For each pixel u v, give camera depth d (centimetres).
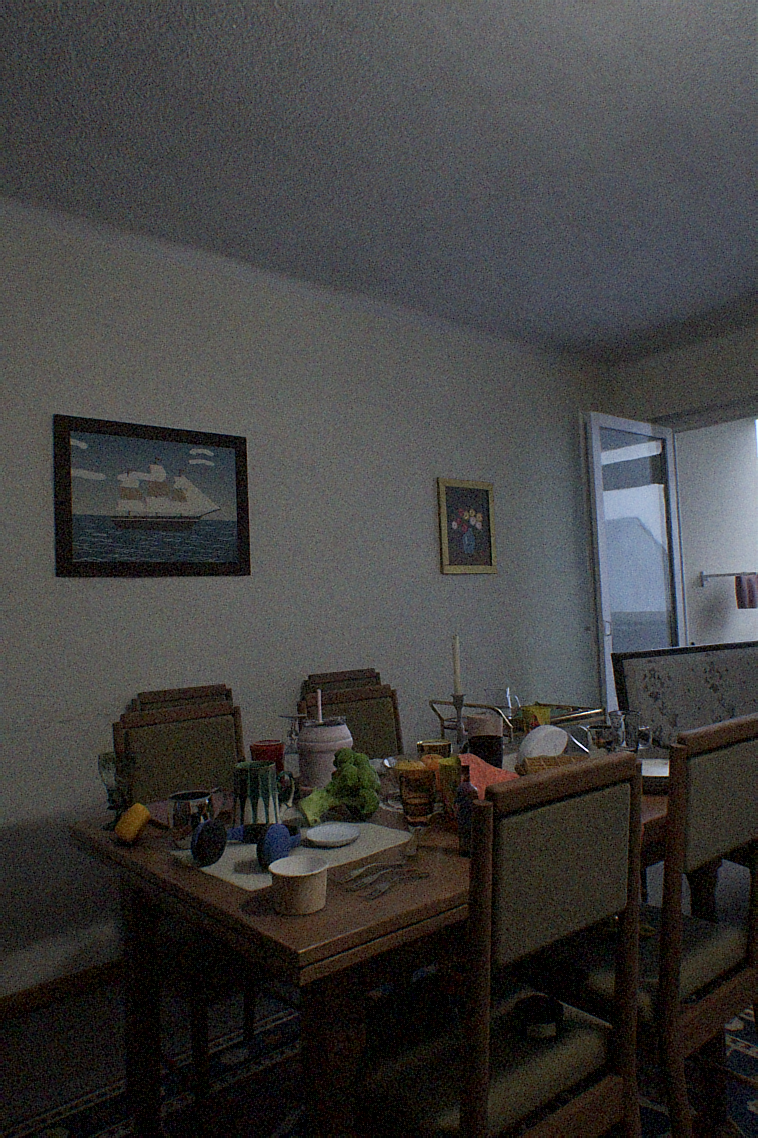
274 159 238.5
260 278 315.5
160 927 182.3
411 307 361.2
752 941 161.9
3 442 249.6
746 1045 206.9
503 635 394.7
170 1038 223.7
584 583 441.0
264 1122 184.0
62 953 250.5
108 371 273.2
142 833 158.6
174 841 145.6
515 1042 128.4
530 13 183.7
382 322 356.9
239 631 299.1
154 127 220.4
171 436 284.7
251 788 153.4
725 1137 172.3
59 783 253.4
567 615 429.1
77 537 261.4
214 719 218.9
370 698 246.7
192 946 171.1
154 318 285.6
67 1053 218.2
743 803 153.7
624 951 126.7
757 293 362.1
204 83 203.1
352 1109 113.0
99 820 170.3
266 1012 236.0
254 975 175.3
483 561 387.4
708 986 178.5
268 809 154.0
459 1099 114.3
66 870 253.0
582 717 360.1
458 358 387.5
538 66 202.0
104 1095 197.1
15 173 240.1
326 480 330.5
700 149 242.9
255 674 302.3
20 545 250.8
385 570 347.9
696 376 431.5
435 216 277.7
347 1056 111.9
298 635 316.1
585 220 285.3
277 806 156.3
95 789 260.6
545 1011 132.1
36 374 257.6
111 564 267.4
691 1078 193.8
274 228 281.4
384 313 357.5
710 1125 176.4
